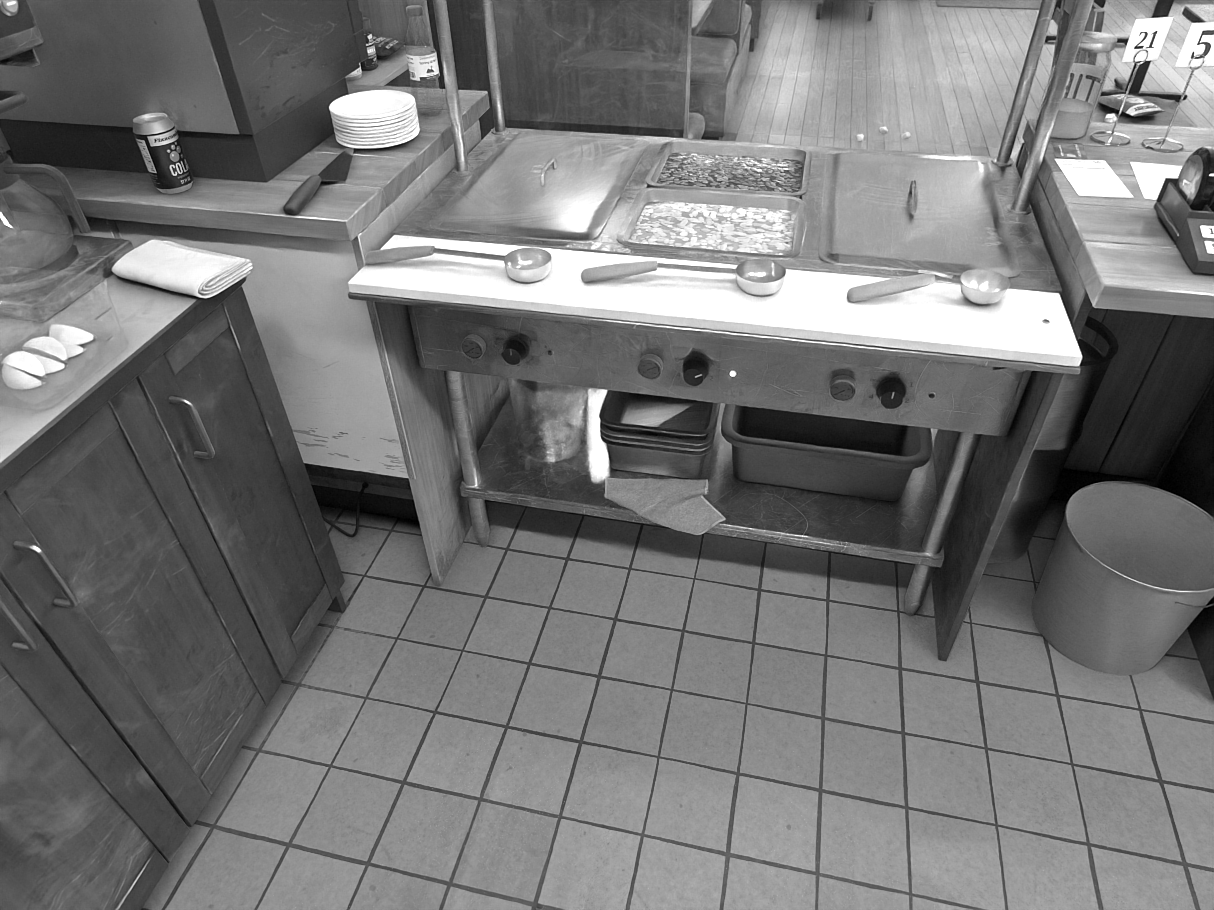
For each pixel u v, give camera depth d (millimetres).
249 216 1397
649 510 1843
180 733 1389
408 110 1583
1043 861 1470
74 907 1207
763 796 1573
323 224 1373
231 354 1389
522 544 2092
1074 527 1847
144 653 1280
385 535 2126
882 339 1209
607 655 1827
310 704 1748
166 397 1247
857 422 2021
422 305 1358
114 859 1274
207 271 1252
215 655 1454
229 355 1384
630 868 1476
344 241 1415
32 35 1125
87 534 1140
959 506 1794
